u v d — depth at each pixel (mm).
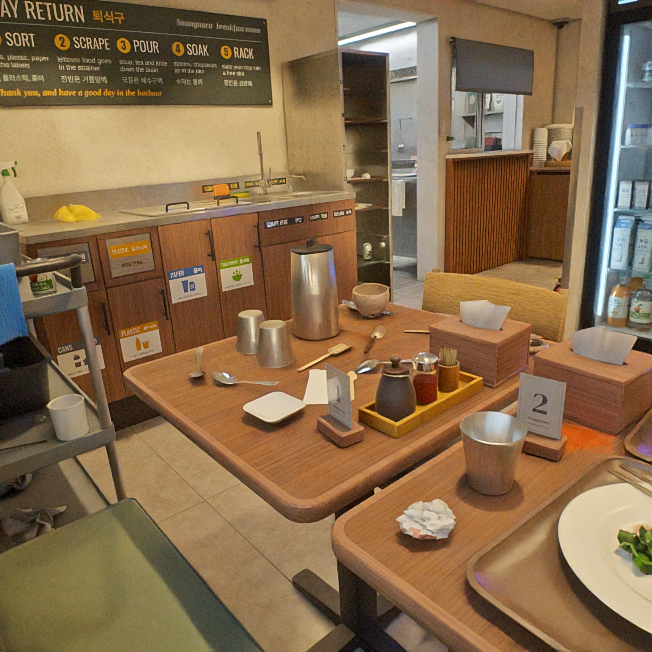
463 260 4512
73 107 2389
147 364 1060
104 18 2376
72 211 2300
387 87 2919
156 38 2546
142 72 2539
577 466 648
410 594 477
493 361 854
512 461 584
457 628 439
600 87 2144
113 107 2502
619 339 726
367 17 4785
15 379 1339
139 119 2593
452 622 445
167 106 2669
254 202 2658
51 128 2349
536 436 680
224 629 776
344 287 2907
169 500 1805
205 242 2305
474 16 4044
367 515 586
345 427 733
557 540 525
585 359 757
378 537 551
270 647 1236
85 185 2496
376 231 3259
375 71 2952
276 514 1706
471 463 601
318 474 667
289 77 2990
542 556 506
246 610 1344
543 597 459
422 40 3933
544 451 665
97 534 993
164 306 2201
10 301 972
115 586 866
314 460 698
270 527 1647
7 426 1322
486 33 4180
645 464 613
